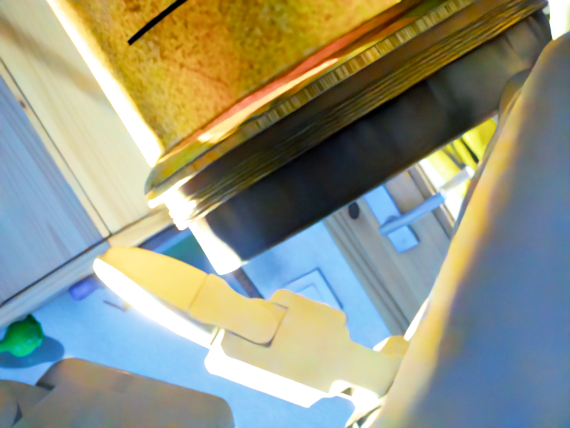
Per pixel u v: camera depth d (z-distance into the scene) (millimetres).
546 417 96
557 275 103
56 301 2351
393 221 1914
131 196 1822
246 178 259
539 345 100
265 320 365
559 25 161
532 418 97
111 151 1836
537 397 97
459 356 102
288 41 251
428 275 1987
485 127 4273
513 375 99
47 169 1734
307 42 250
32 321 2167
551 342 99
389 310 2052
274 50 251
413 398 103
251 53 253
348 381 366
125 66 271
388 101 251
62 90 1812
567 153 112
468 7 256
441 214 1951
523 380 99
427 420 101
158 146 278
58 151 1742
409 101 251
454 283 108
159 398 137
